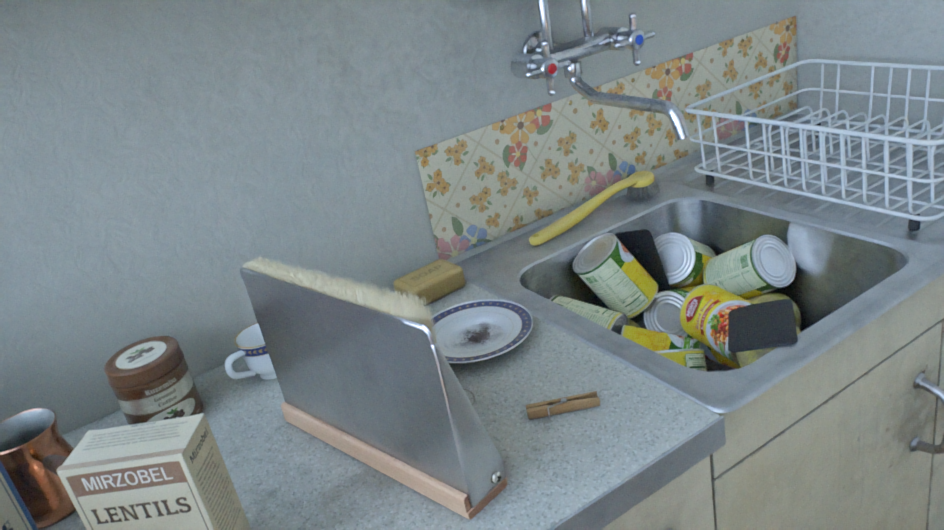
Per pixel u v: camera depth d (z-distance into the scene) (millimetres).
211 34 871
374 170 1024
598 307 1050
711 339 936
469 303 962
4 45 770
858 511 938
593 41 1050
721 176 1195
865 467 918
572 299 1073
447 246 1114
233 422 852
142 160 867
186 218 910
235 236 947
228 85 896
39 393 874
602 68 1184
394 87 1008
